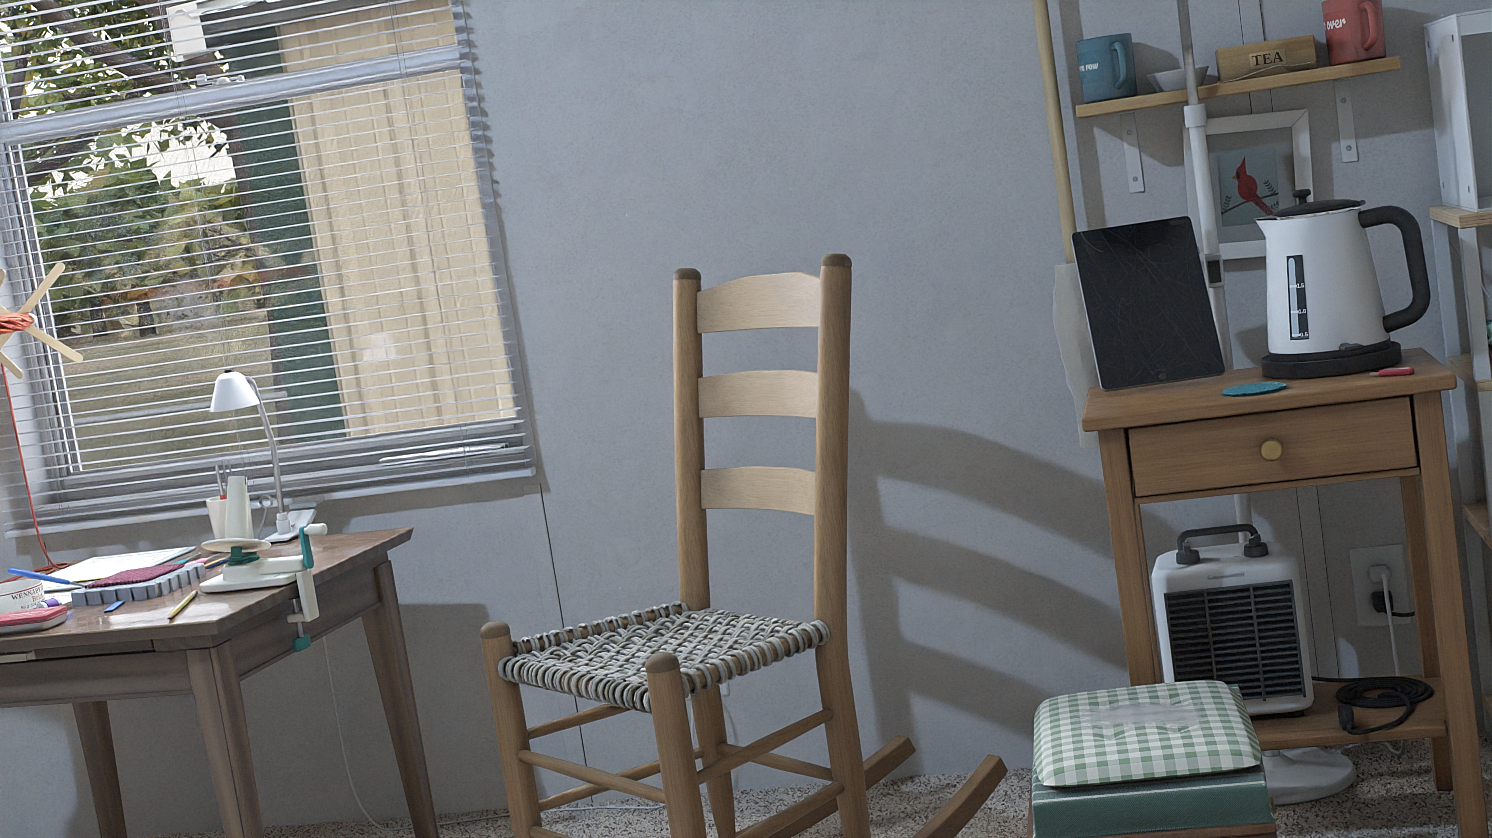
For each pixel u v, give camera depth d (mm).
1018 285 2949
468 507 3187
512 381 3108
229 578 2701
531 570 3180
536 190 3084
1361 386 2387
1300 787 2731
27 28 3197
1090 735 2204
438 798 3274
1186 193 2878
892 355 3004
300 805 3330
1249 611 2553
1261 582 2547
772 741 2435
